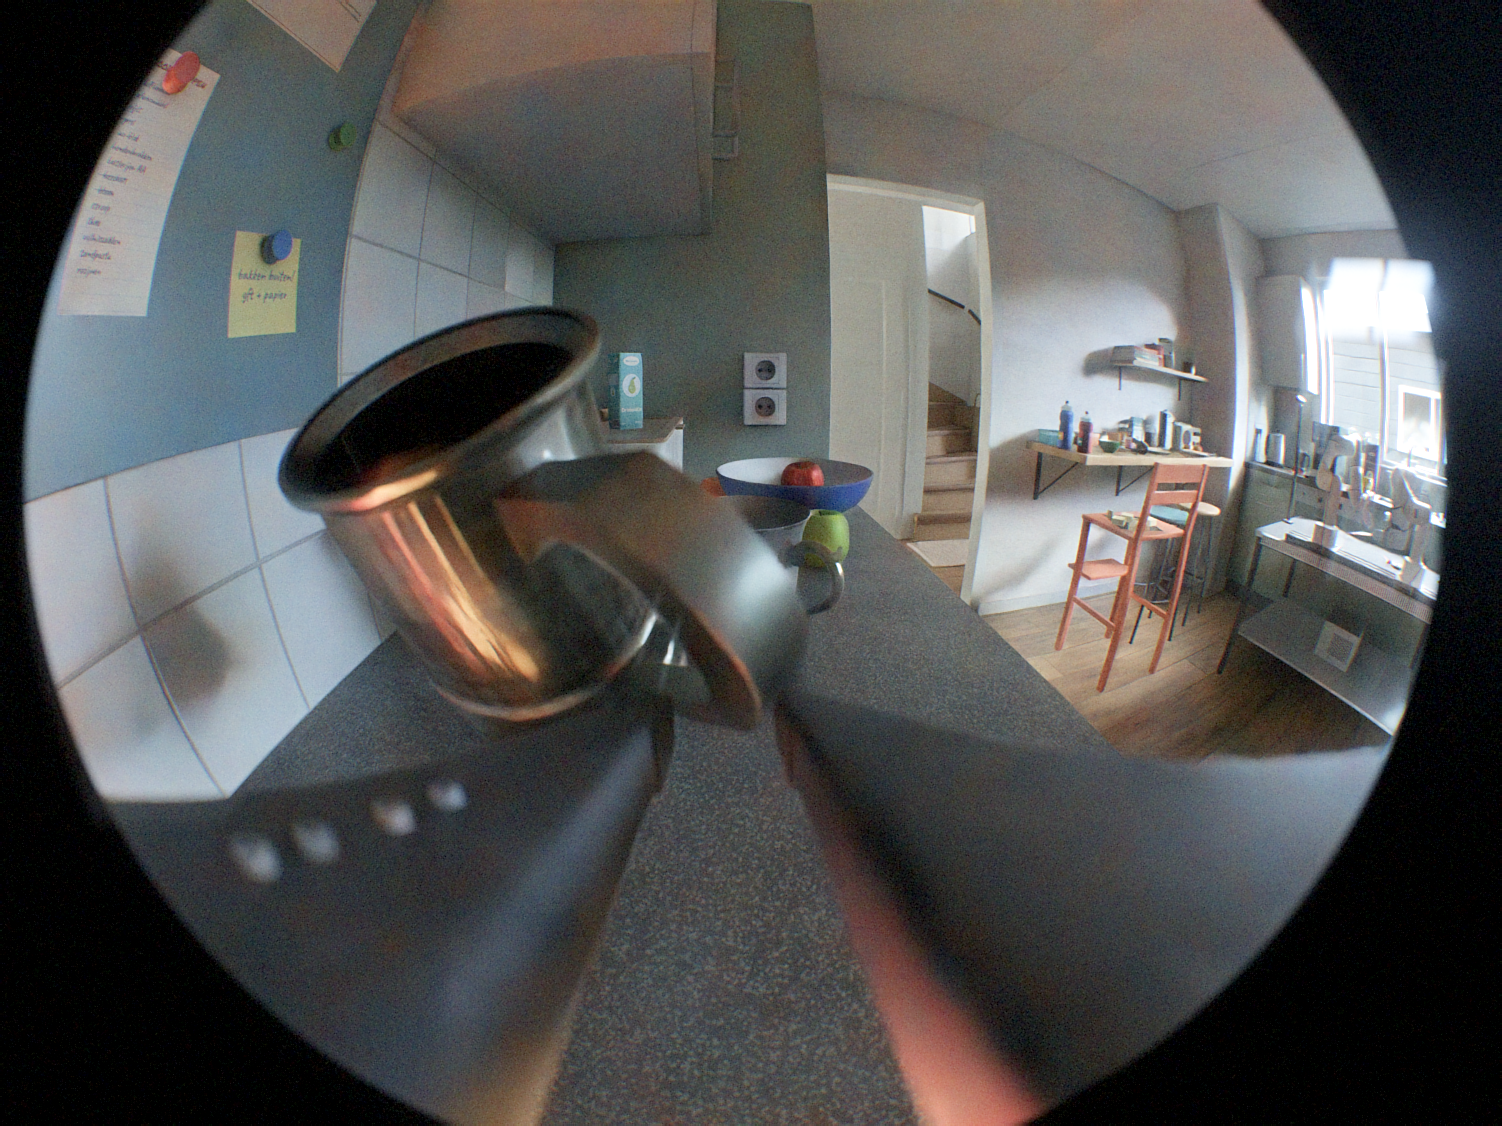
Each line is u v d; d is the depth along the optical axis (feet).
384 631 1.226
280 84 0.407
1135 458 5.374
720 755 0.928
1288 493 4.469
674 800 0.787
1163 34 1.723
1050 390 6.724
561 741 0.181
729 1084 0.192
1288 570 4.302
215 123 0.276
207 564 0.523
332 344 0.964
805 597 1.742
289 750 0.621
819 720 0.216
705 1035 0.282
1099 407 6.823
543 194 2.019
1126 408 6.855
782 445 3.279
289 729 0.678
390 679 1.034
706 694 0.273
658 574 0.187
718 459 3.277
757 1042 0.269
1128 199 6.054
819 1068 0.213
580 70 1.016
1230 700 3.356
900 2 3.219
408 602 0.286
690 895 0.557
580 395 0.342
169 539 0.411
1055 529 7.195
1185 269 6.347
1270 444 5.220
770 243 3.016
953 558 10.066
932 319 14.506
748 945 0.455
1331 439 2.358
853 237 10.210
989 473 6.914
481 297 1.956
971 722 0.967
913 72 4.755
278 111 0.454
